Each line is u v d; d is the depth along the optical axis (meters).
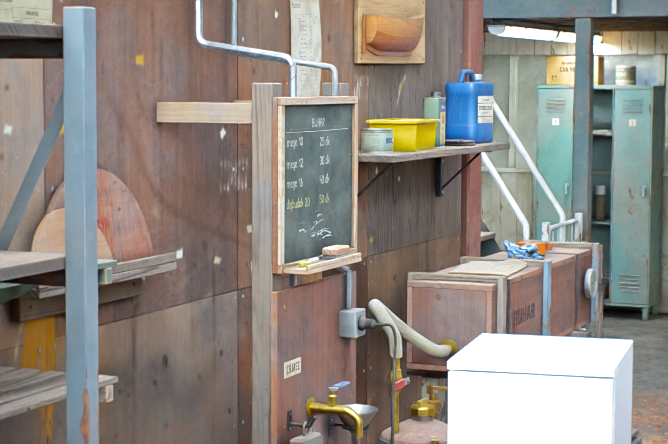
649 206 12.425
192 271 4.357
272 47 4.759
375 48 5.412
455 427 2.991
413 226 5.896
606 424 2.915
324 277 4.450
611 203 12.538
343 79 5.253
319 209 4.246
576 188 10.211
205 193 4.406
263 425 4.074
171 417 4.279
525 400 2.952
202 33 4.276
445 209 6.210
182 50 4.261
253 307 4.060
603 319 12.564
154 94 4.135
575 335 5.793
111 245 3.886
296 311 4.128
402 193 5.781
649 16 9.966
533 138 16.194
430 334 4.993
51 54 2.301
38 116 3.658
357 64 5.356
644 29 12.617
